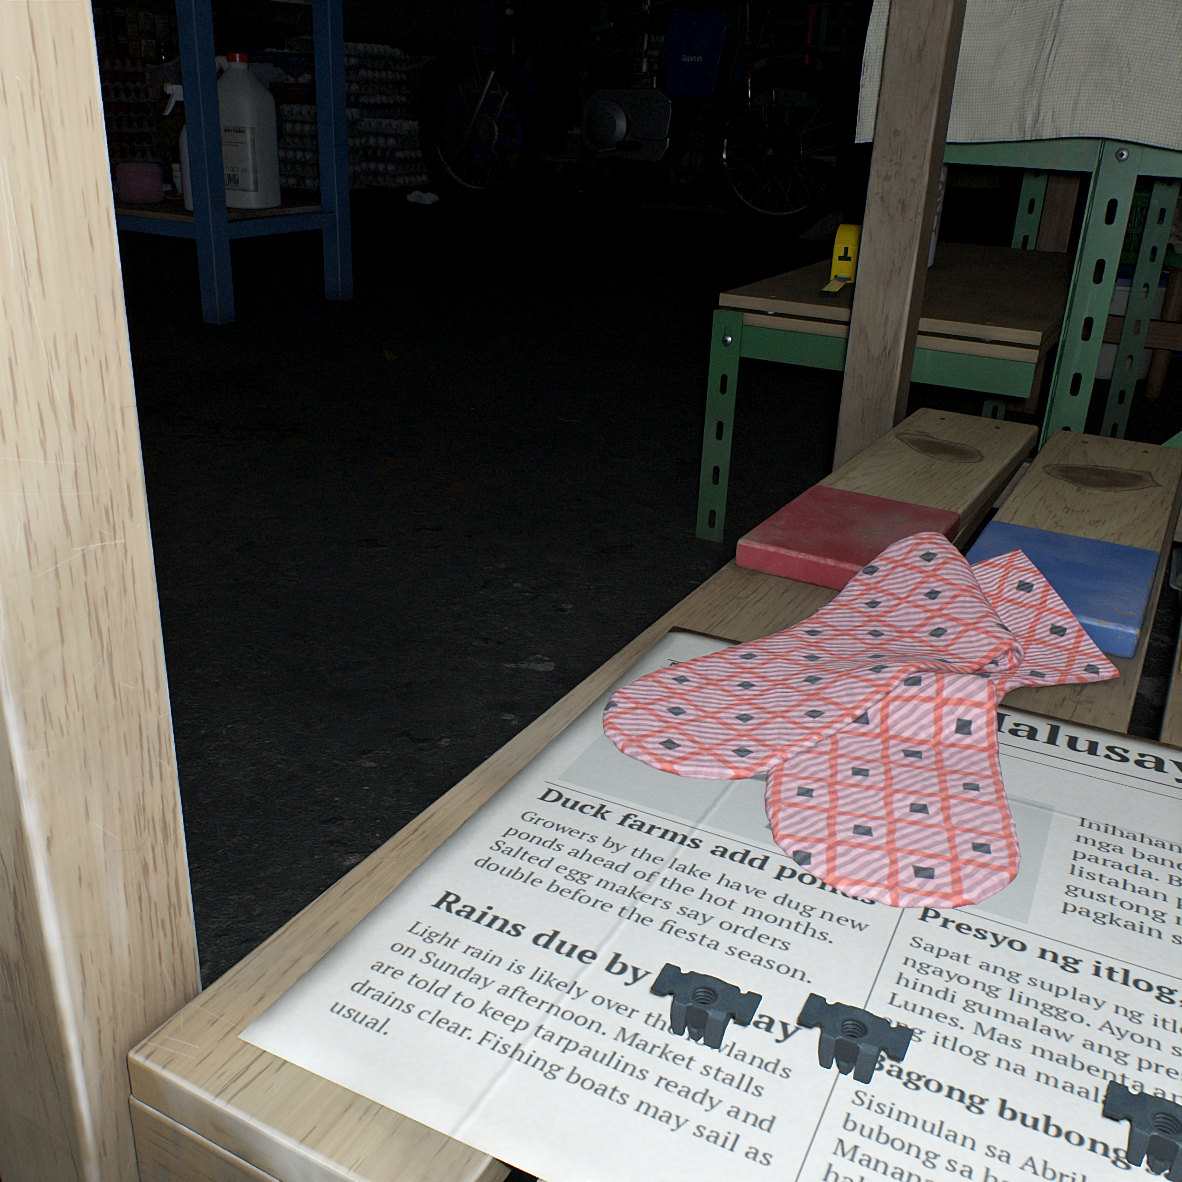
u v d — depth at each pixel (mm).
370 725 897
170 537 1242
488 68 4441
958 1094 301
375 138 5210
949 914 368
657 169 4110
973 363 1103
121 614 273
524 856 387
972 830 403
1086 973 345
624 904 366
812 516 662
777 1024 321
